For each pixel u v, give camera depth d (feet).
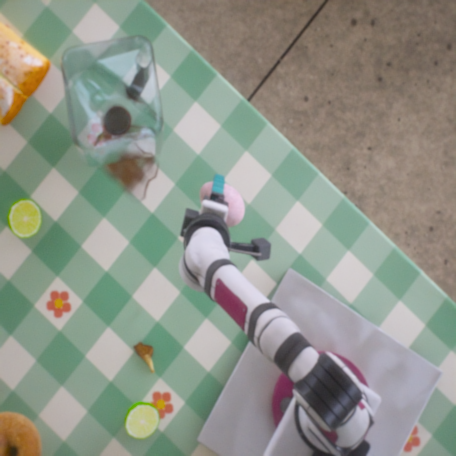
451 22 9.352
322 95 9.288
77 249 6.701
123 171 6.737
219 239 5.447
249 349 6.618
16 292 6.676
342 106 9.285
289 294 6.645
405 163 9.263
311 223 6.739
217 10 9.320
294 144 9.256
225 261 5.168
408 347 6.699
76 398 6.640
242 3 9.328
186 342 6.675
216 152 6.757
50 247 6.698
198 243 5.272
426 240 9.222
